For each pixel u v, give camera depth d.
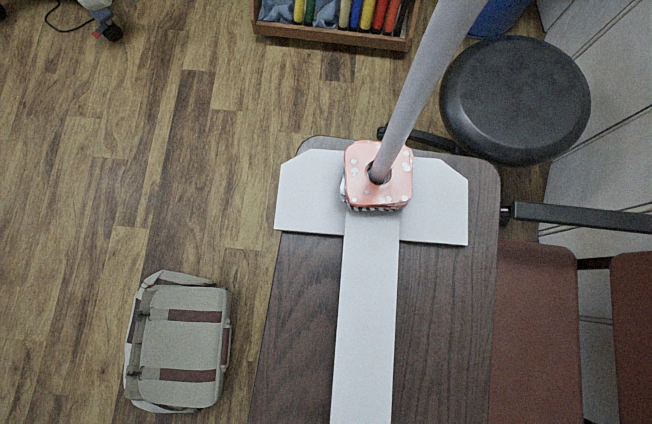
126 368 1.215
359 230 0.585
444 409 0.559
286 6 1.424
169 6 1.623
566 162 1.320
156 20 1.608
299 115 1.506
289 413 0.559
